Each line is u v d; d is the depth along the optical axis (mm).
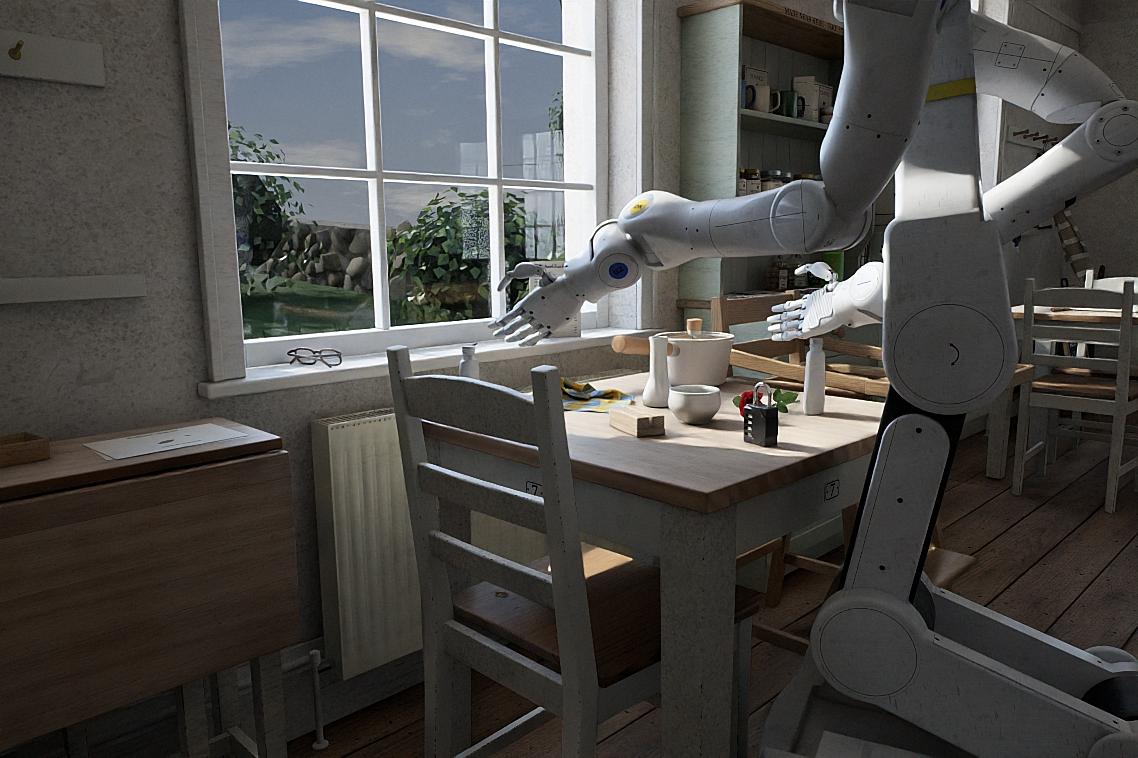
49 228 1398
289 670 1776
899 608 1110
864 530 1144
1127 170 1178
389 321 2027
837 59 3070
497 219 2236
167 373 1557
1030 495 3465
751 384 1885
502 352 2067
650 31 2371
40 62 1350
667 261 1224
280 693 1453
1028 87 1191
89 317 1455
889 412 1117
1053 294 3253
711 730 1117
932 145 1049
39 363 1408
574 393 1625
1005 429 3650
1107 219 5225
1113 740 991
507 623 1332
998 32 1201
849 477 1328
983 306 1008
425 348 2091
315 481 1738
